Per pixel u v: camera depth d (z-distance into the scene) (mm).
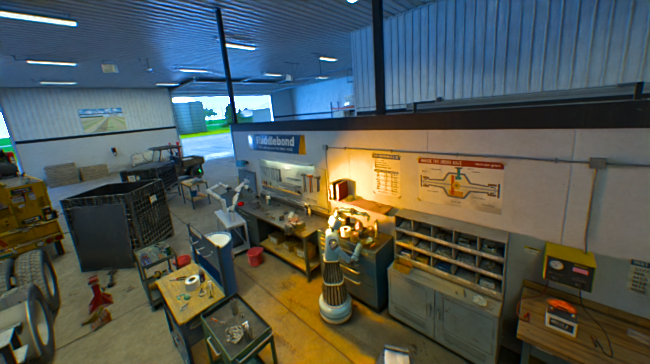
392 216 3447
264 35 8087
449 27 6406
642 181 1826
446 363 2612
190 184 7896
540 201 2268
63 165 13264
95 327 3477
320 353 2842
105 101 15131
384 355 2104
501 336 2704
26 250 5050
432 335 2785
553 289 2287
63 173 13290
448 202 2859
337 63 14194
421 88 7221
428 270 2901
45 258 4001
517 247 2469
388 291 3111
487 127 2422
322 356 2806
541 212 2279
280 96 25053
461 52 6332
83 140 14551
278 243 4847
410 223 3071
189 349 2490
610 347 1801
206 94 19289
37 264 3638
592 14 4701
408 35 7173
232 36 7820
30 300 2823
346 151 3799
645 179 1814
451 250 2838
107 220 4844
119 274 4739
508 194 2431
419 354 2730
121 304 3926
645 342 1796
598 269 2088
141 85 15638
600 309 2088
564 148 2083
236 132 6259
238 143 6305
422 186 3040
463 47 6264
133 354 3042
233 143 6467
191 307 2595
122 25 6295
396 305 3066
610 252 2017
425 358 2682
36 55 8024
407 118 2980
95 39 7090
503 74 5809
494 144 2428
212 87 17316
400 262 3103
